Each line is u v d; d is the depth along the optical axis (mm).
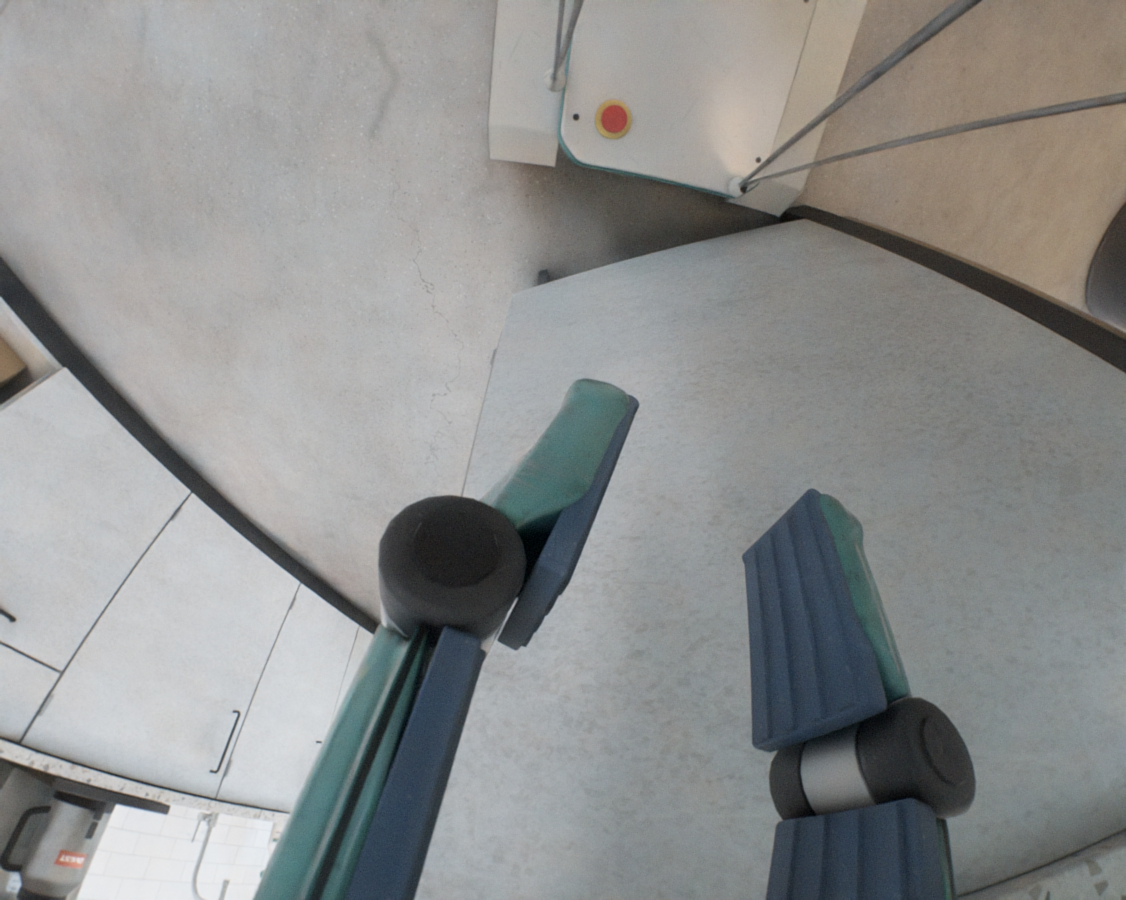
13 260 591
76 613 634
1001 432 200
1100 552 131
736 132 430
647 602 206
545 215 690
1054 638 119
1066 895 59
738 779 133
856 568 56
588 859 126
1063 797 83
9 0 291
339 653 1442
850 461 228
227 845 1090
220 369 862
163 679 786
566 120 425
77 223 577
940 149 567
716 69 382
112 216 586
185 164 554
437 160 615
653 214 691
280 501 1201
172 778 710
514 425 371
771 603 67
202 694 874
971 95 493
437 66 514
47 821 495
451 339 855
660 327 432
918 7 416
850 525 64
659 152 451
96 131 476
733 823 122
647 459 286
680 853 120
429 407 975
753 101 404
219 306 755
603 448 58
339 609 1595
